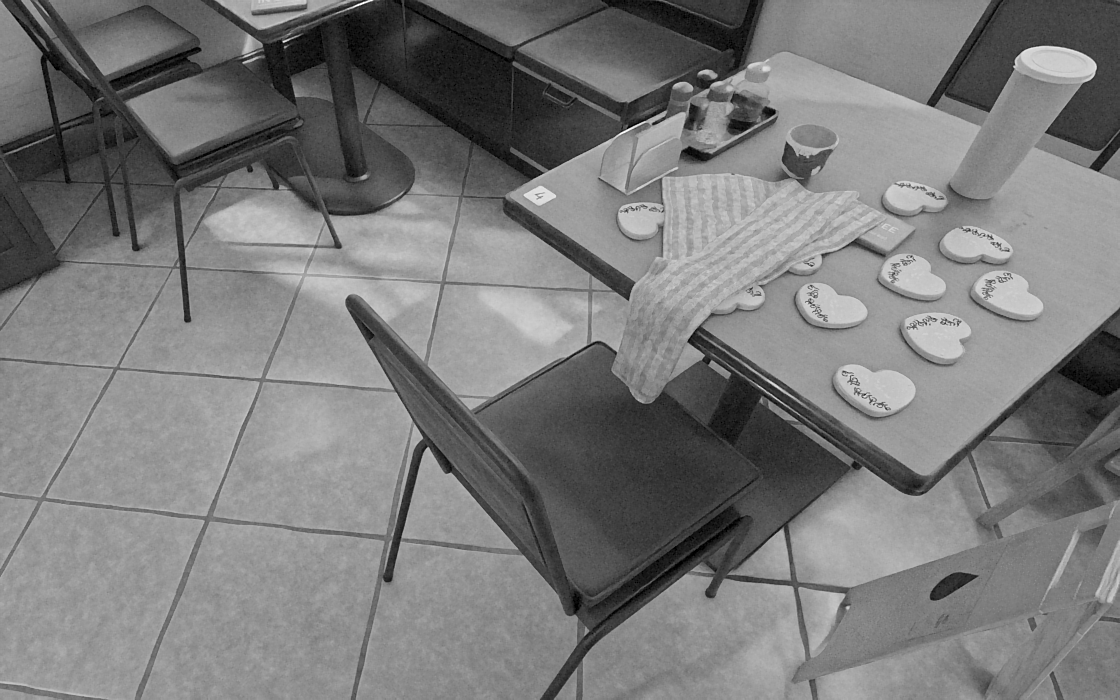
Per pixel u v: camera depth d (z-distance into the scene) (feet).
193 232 7.577
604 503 3.453
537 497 2.050
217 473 5.602
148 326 6.708
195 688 4.568
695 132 3.875
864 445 2.595
